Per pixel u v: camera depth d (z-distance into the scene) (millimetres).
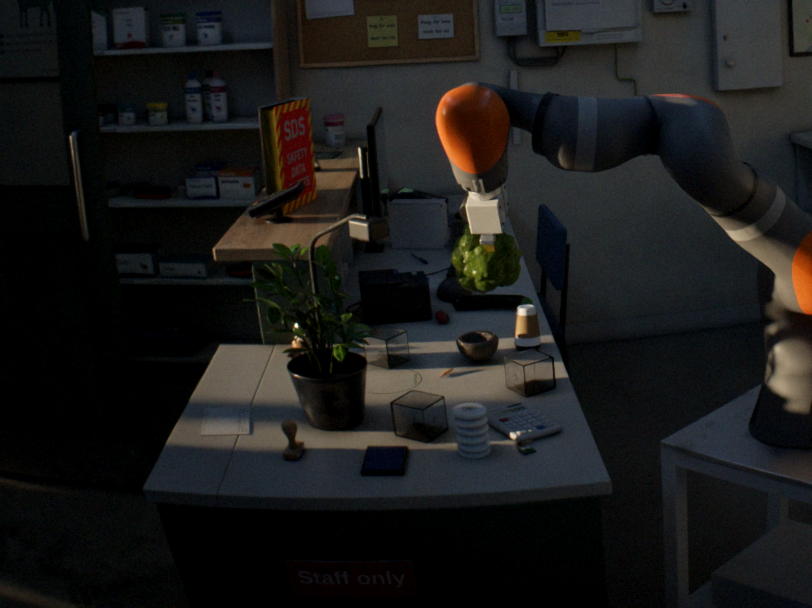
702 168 1685
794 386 1873
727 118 4400
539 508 1533
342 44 4064
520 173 4225
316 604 1454
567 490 1543
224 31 3961
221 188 3758
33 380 2515
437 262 3062
